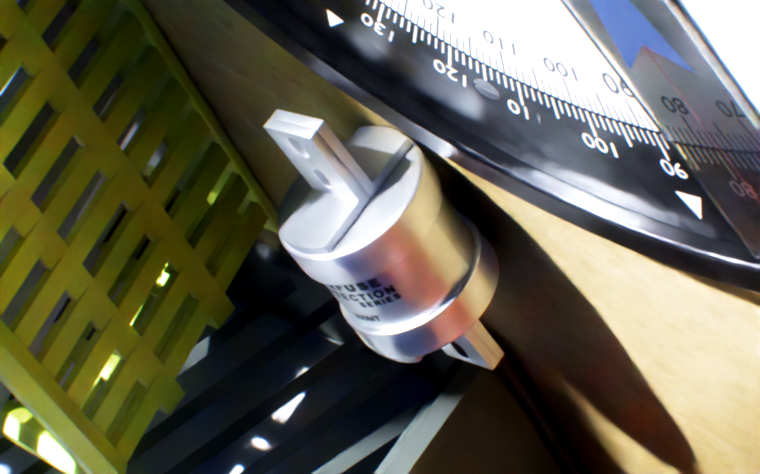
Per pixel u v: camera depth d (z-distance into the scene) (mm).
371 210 347
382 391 453
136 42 383
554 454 440
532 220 354
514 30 288
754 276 299
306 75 362
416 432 403
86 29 370
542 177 321
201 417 470
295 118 342
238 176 419
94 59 376
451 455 411
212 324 428
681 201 300
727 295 331
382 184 350
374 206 347
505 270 382
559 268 365
